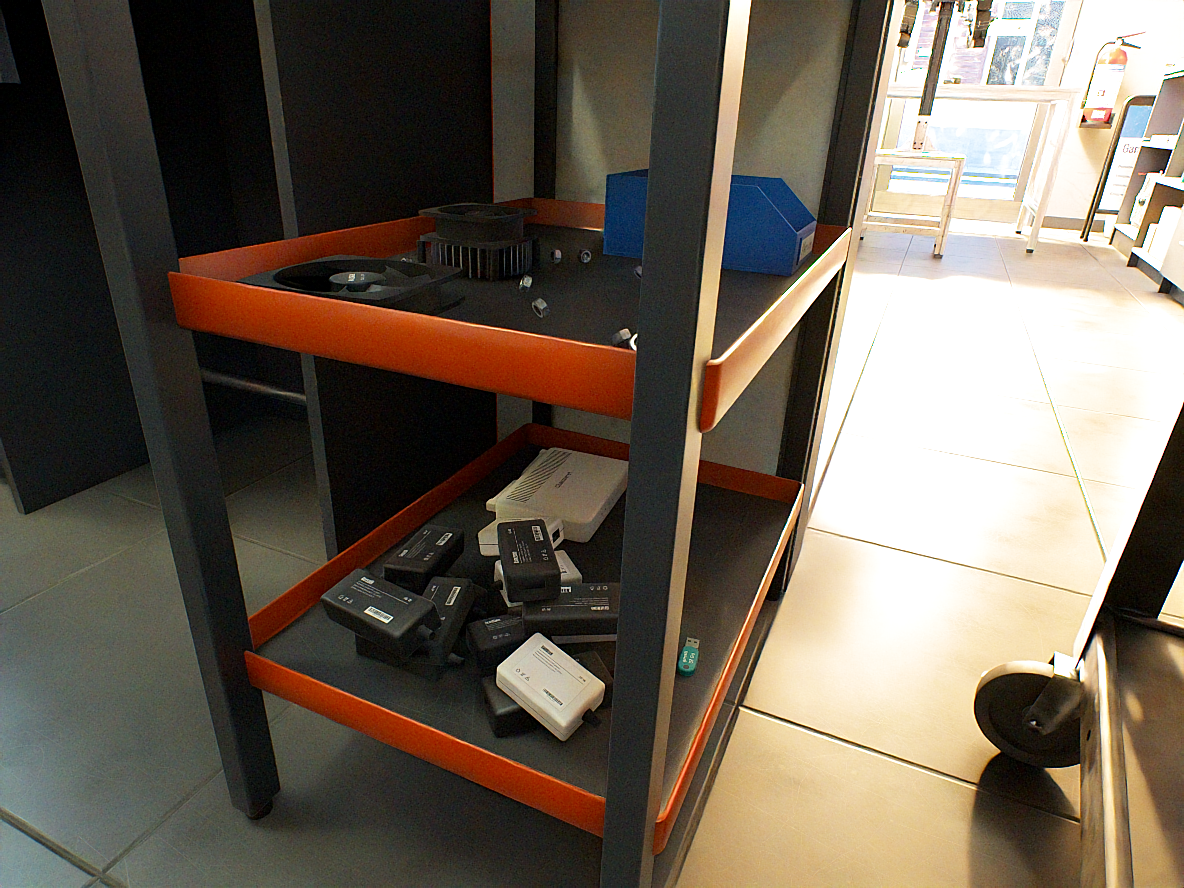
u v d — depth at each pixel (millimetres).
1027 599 1061
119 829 678
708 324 344
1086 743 593
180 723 795
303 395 1219
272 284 499
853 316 2533
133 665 872
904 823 716
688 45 283
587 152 938
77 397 1201
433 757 566
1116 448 1574
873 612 1019
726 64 286
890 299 2794
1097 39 4467
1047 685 736
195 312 492
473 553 831
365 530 917
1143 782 529
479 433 1126
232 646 611
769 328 462
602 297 608
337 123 738
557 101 929
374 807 710
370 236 703
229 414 1485
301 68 685
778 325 492
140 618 949
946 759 789
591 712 569
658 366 339
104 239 466
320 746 774
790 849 686
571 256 768
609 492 913
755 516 932
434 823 696
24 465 1148
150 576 1032
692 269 315
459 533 769
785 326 521
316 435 817
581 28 884
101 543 1102
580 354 381
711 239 318
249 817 692
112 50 429
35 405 1145
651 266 322
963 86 3770
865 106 771
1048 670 750
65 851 657
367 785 732
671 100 293
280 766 749
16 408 1121
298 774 741
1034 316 2633
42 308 1125
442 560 721
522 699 575
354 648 680
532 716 593
